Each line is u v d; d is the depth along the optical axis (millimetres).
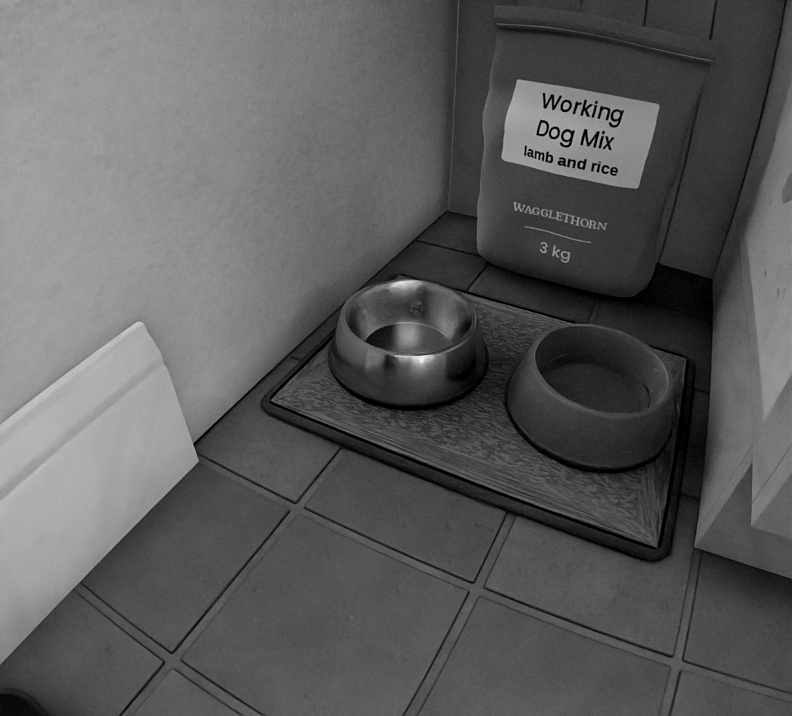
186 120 371
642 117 565
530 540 413
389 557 405
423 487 459
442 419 514
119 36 294
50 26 250
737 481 346
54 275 315
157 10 310
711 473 427
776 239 415
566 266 680
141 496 421
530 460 472
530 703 311
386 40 572
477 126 791
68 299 331
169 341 431
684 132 558
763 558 366
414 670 333
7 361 300
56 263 314
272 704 313
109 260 352
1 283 282
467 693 319
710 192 671
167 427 429
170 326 427
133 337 385
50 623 345
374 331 610
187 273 427
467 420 512
